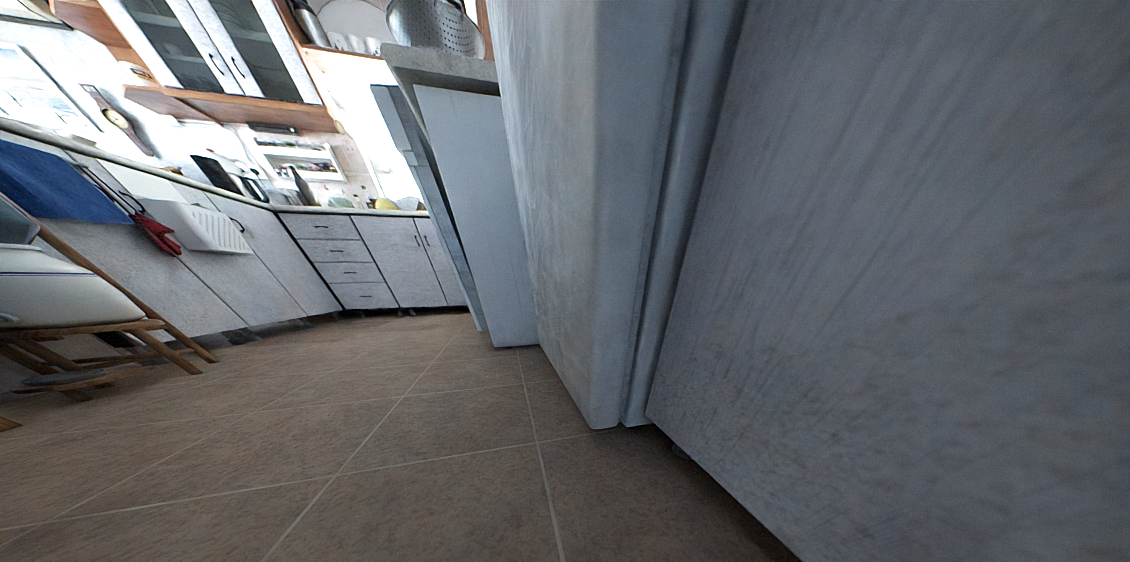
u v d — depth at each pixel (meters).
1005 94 0.077
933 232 0.095
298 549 0.275
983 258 0.086
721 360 0.209
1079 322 0.074
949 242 0.092
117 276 0.843
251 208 1.385
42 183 0.706
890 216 0.104
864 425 0.128
